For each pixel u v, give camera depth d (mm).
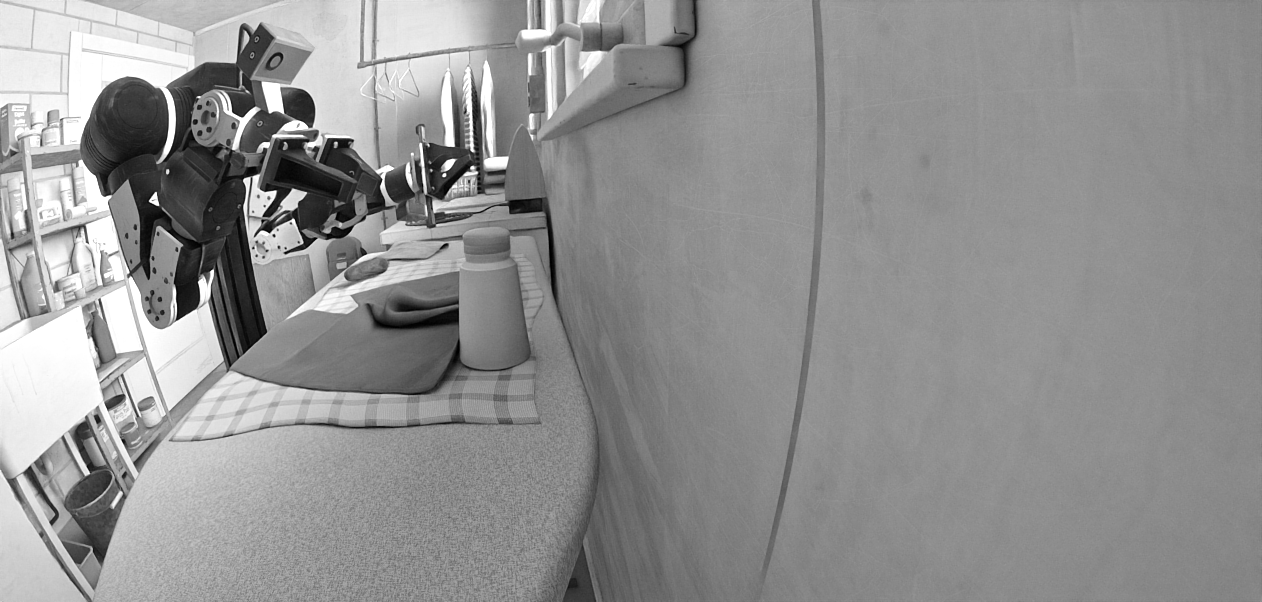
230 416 294
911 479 93
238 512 198
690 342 247
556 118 496
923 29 71
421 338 445
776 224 148
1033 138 54
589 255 588
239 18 1850
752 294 172
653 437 348
